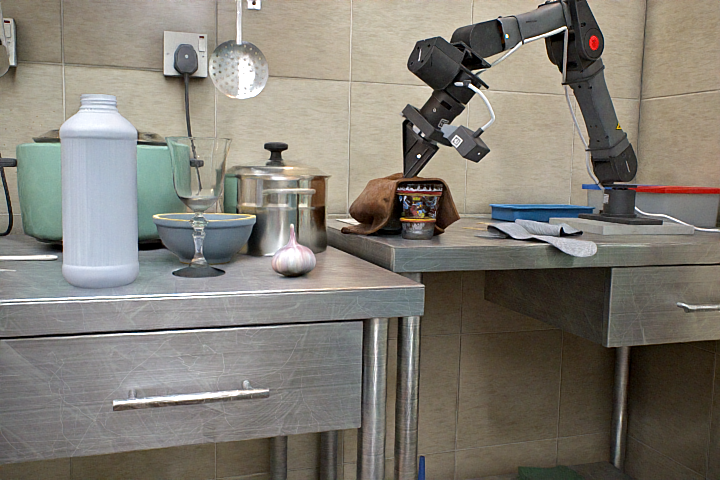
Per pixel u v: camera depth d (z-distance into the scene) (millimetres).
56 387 748
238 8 1204
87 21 1370
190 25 1432
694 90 1627
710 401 1592
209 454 1538
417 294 865
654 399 1764
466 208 1675
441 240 1131
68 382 751
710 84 1582
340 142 1559
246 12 1465
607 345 1176
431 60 1084
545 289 1357
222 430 811
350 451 1644
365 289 843
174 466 1516
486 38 1151
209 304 785
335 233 1322
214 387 803
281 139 1516
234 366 807
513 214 1568
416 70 1097
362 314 845
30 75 1348
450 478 1738
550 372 1800
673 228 1332
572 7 1235
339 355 847
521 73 1684
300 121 1525
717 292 1239
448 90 1138
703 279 1225
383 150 1593
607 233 1297
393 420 1672
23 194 1117
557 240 1135
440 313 1682
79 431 760
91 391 760
